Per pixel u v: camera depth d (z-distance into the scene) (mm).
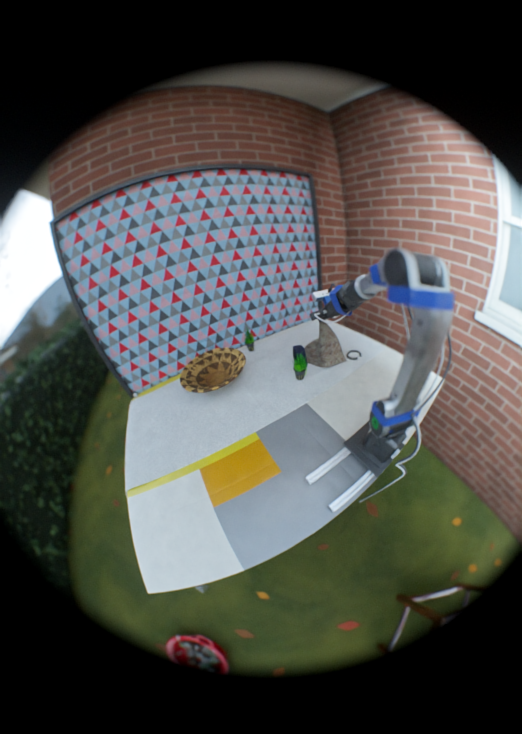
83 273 354
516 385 297
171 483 380
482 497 430
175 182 360
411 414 262
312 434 469
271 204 591
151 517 293
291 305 959
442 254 484
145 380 718
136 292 526
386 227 673
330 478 360
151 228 428
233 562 222
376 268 242
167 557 212
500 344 362
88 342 2151
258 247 689
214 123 252
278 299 885
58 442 912
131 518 278
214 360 751
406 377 225
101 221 296
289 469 397
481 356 481
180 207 436
